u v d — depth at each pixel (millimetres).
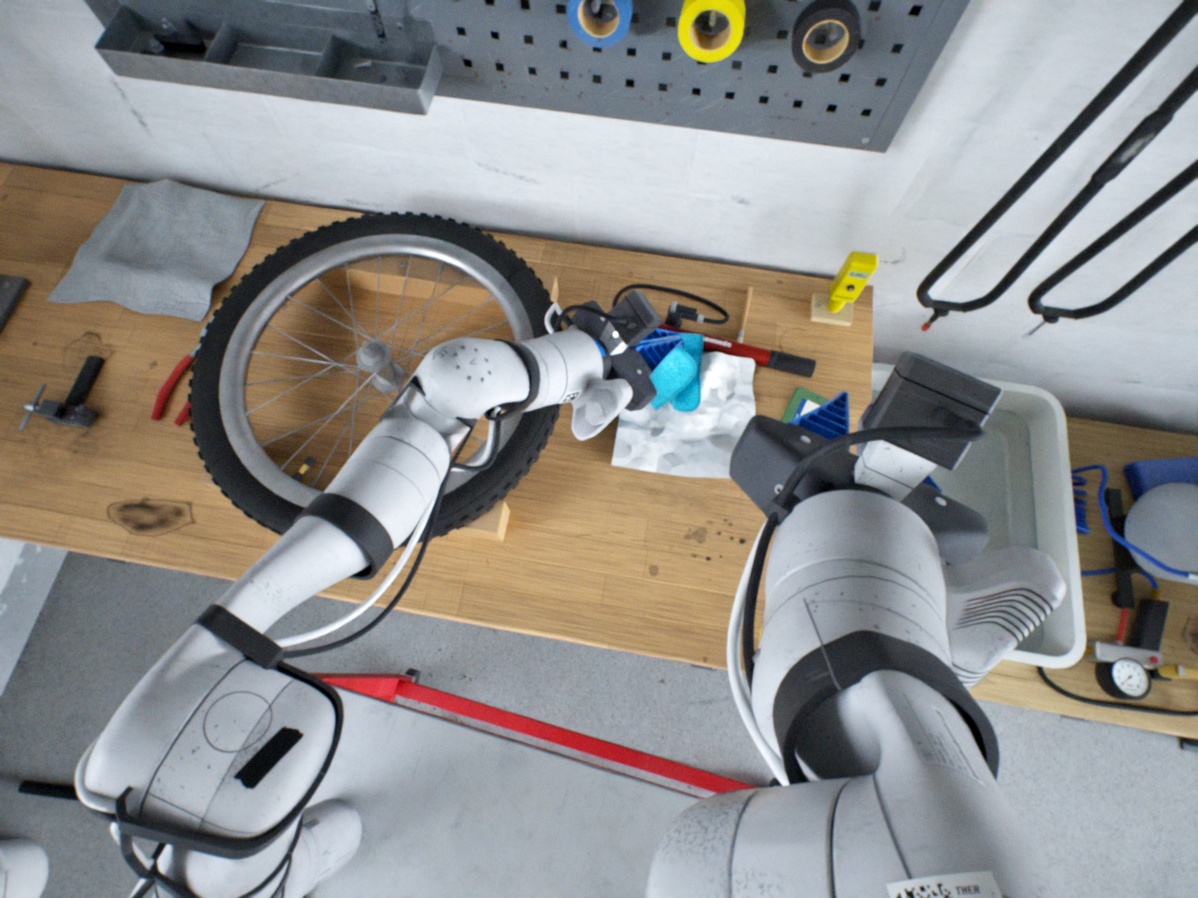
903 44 643
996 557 274
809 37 632
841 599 229
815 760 222
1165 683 1073
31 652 1634
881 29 613
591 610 808
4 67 888
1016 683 1074
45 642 1642
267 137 927
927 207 839
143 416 905
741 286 976
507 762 924
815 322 953
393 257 937
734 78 688
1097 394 1184
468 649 1631
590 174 885
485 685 1601
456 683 1603
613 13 644
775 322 954
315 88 704
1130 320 976
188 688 333
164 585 1691
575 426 685
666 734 1560
